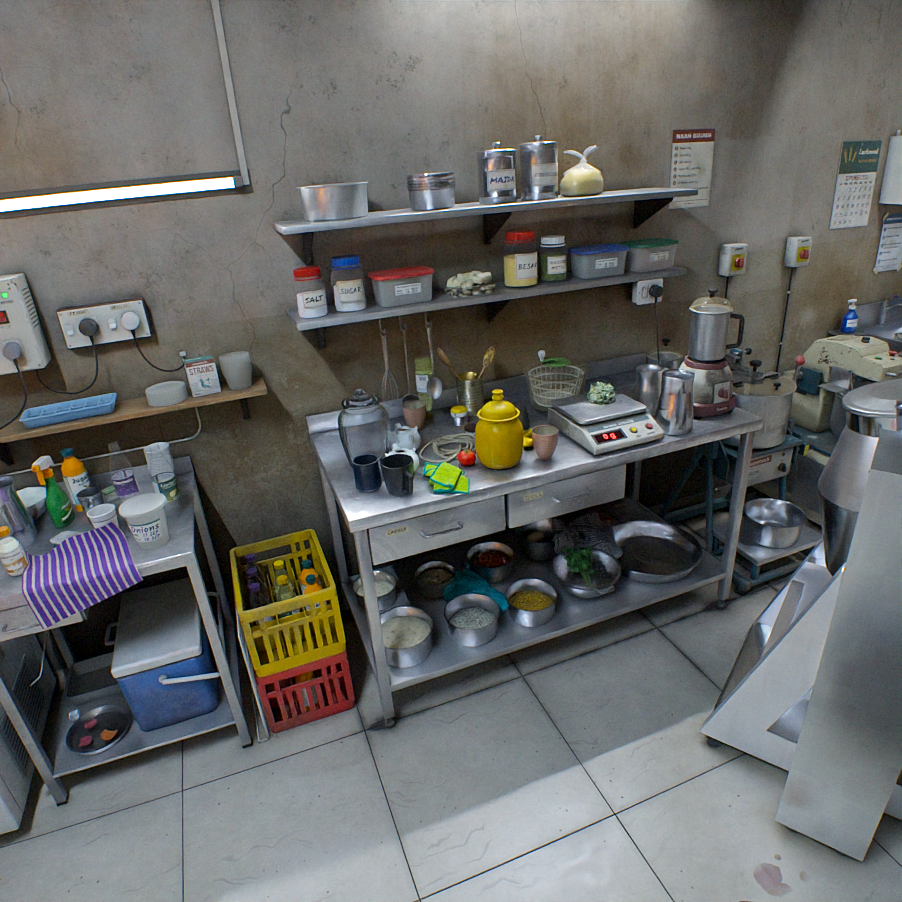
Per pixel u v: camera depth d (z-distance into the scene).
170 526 1.846
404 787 1.888
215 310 2.030
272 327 2.117
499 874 1.629
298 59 1.841
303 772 1.957
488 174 2.014
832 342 2.749
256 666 1.961
